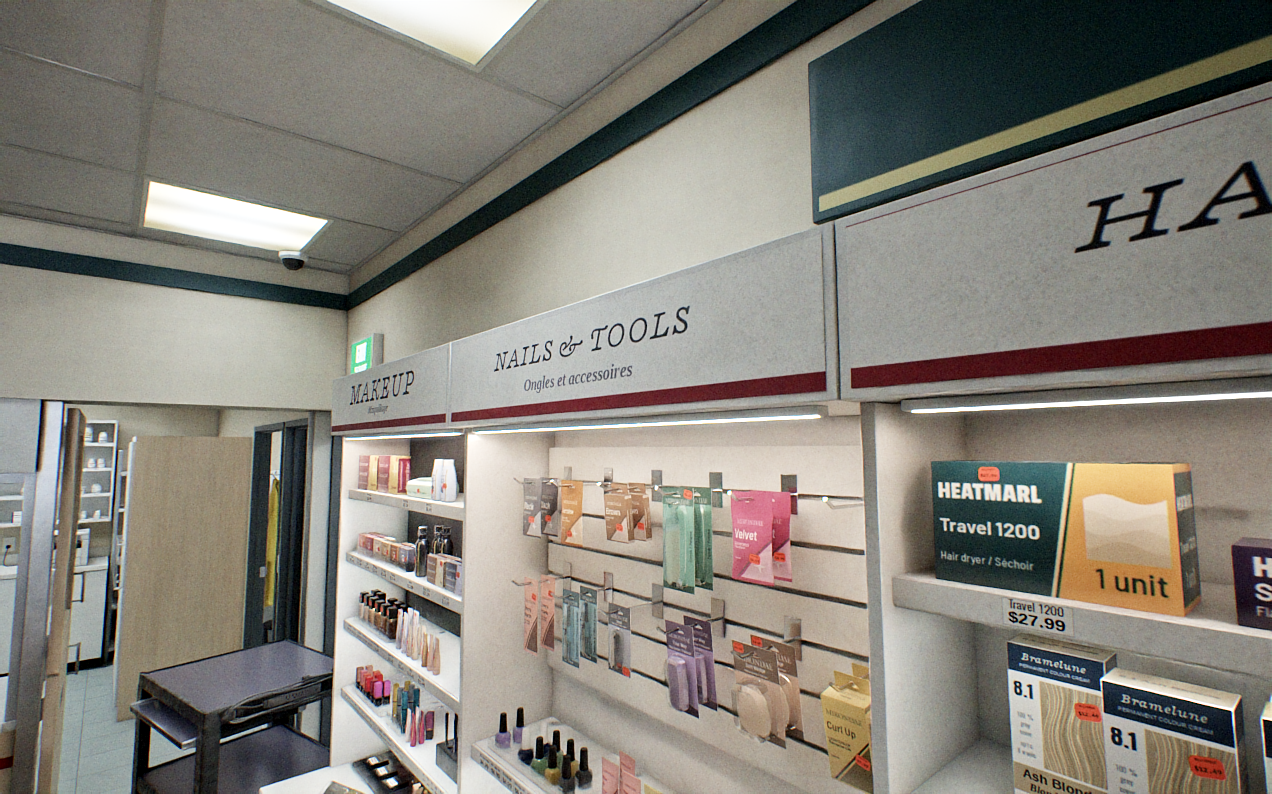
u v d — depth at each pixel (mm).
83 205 2274
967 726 762
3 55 1408
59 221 2432
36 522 2418
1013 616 574
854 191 954
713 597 1114
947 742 723
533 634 1376
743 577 939
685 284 844
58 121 1691
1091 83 725
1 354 2317
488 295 1952
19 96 1571
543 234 1716
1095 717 588
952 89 848
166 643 4610
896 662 659
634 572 1282
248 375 2836
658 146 1362
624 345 938
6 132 1748
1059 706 611
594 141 1531
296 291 2981
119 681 4423
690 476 1175
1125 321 472
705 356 808
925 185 870
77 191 2151
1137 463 529
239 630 4914
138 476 4572
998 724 771
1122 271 476
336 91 1554
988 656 784
